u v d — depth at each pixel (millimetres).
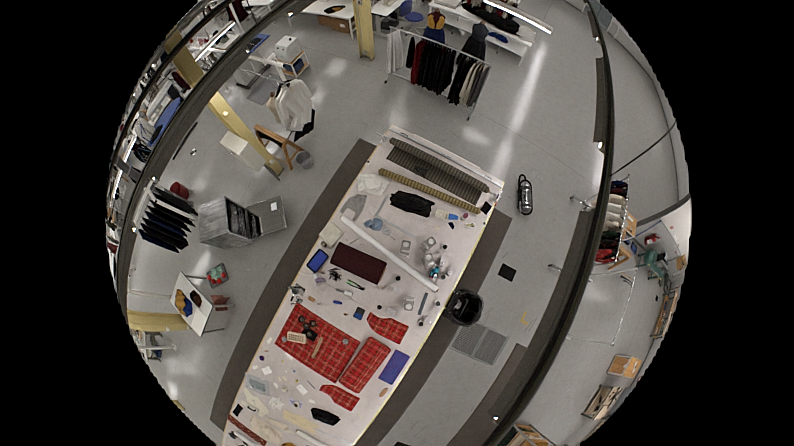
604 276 4200
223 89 5285
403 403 3683
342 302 3271
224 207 3509
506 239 4397
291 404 2865
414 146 3628
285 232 4399
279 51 4478
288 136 4789
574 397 3552
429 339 3979
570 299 1302
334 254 3296
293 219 4458
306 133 4492
